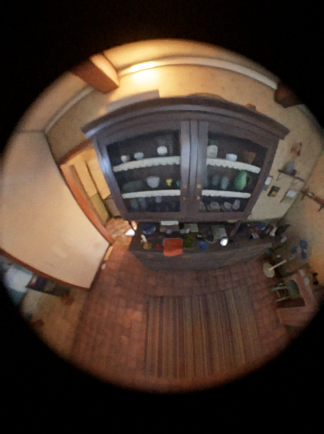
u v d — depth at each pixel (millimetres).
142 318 828
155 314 886
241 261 1249
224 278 1218
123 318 790
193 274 1380
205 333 588
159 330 687
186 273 1410
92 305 839
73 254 909
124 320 766
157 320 811
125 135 346
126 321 758
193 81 209
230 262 1223
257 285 922
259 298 736
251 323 485
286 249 818
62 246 742
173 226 1078
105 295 1044
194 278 1321
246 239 907
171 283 1291
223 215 704
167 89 274
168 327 723
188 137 354
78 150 541
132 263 1603
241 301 821
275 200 794
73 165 1204
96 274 1294
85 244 1195
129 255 1746
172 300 1059
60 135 361
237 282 1097
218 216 716
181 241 951
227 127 278
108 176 518
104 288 1144
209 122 281
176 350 435
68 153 529
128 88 243
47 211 550
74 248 950
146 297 1106
